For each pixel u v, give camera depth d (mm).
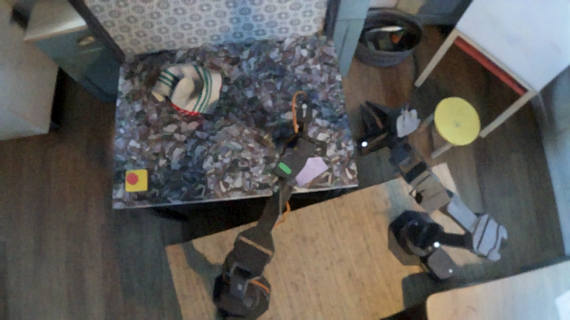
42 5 1247
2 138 1845
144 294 1721
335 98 1182
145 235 1809
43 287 1722
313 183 1102
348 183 1100
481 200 1831
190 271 1162
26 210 1850
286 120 1162
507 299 993
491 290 1004
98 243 1797
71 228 1821
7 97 1510
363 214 1209
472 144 1925
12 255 1771
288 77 1207
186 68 1088
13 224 1826
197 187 1103
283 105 1178
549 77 1375
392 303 1121
